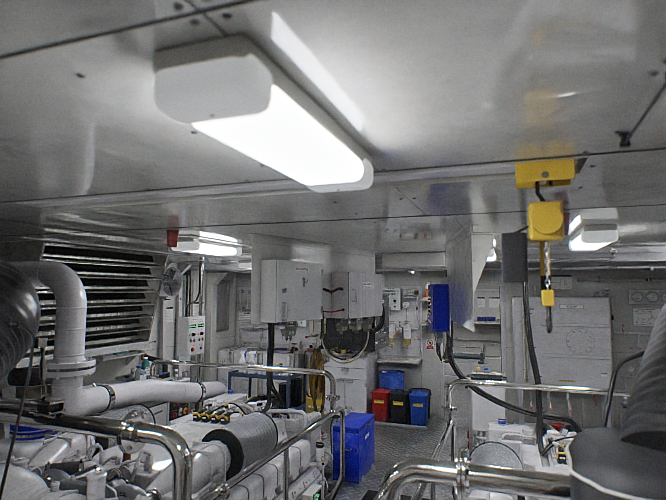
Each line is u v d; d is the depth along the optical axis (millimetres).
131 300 5108
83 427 2211
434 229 2903
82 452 3151
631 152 1270
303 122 859
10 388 4460
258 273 3189
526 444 3414
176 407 5306
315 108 931
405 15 642
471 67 791
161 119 1040
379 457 5300
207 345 7339
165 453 3009
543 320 6155
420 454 5402
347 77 831
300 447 3794
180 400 4398
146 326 5012
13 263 3516
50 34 693
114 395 3603
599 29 674
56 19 655
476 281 3090
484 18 649
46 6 624
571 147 1230
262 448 3184
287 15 644
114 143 1214
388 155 1312
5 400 3085
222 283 7819
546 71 804
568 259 4561
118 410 3607
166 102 725
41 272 3363
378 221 2575
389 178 1569
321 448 4018
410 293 7064
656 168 1435
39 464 2843
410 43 715
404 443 5788
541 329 6154
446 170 1469
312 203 2050
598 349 5917
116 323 4745
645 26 666
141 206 2145
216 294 7507
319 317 3491
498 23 661
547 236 1356
